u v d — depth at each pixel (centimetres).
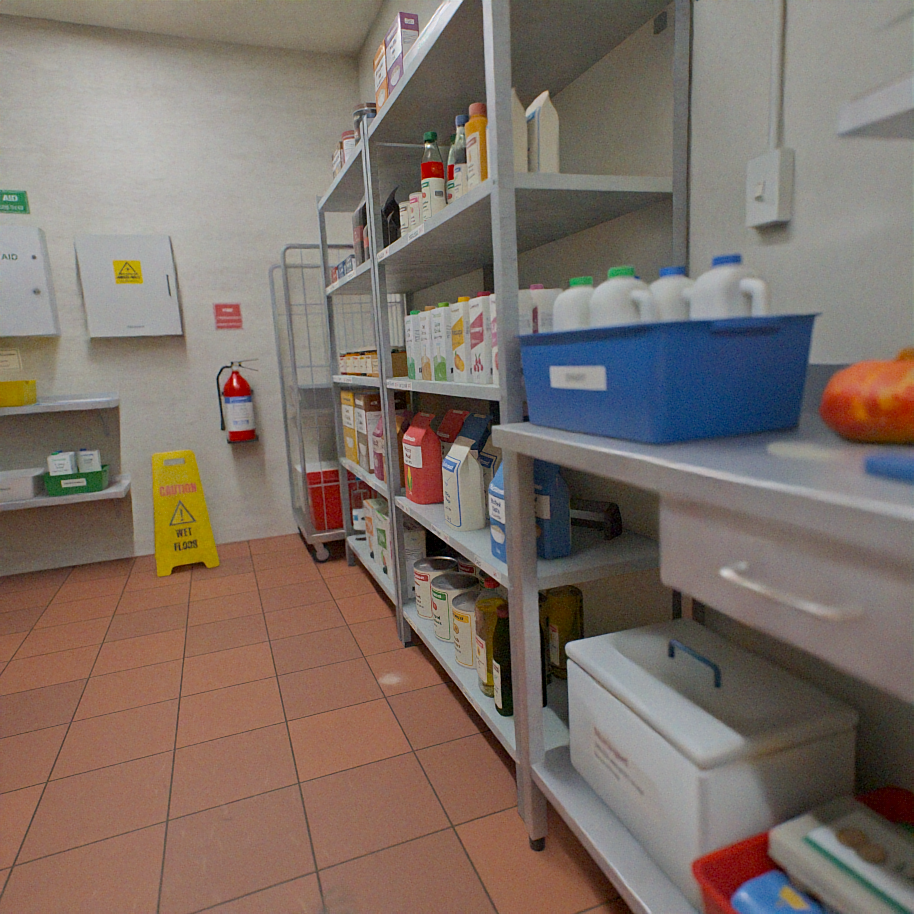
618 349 93.7
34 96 328.0
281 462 392.0
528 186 126.0
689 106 136.9
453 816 148.7
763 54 118.9
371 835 144.4
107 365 353.5
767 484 64.0
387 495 236.0
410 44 178.1
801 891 87.1
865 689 113.1
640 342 89.0
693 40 134.2
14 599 311.5
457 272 250.1
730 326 88.8
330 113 376.1
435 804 152.9
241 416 365.0
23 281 323.1
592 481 187.2
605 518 160.9
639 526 168.3
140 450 364.5
